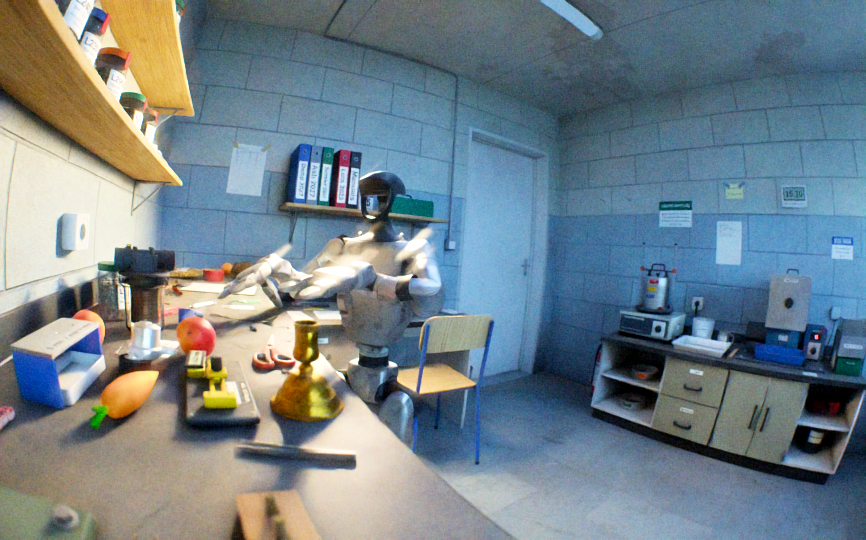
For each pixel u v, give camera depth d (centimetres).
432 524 22.1
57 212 46.3
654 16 134.3
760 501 72.1
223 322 78.3
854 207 79.9
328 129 213.3
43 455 13.9
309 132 207.4
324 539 19.1
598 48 186.1
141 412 29.6
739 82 155.0
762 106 141.4
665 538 80.9
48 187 40.9
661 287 194.5
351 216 223.9
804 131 112.5
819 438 68.2
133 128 50.3
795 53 91.8
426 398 243.4
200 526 16.7
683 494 105.7
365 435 36.7
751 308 156.1
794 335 111.3
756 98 144.7
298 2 165.8
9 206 27.2
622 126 257.8
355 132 222.3
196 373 40.4
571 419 213.7
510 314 317.2
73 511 9.8
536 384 287.1
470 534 20.8
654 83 208.3
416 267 85.7
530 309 322.6
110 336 49.8
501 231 307.1
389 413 90.9
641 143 242.3
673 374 160.9
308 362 41.4
